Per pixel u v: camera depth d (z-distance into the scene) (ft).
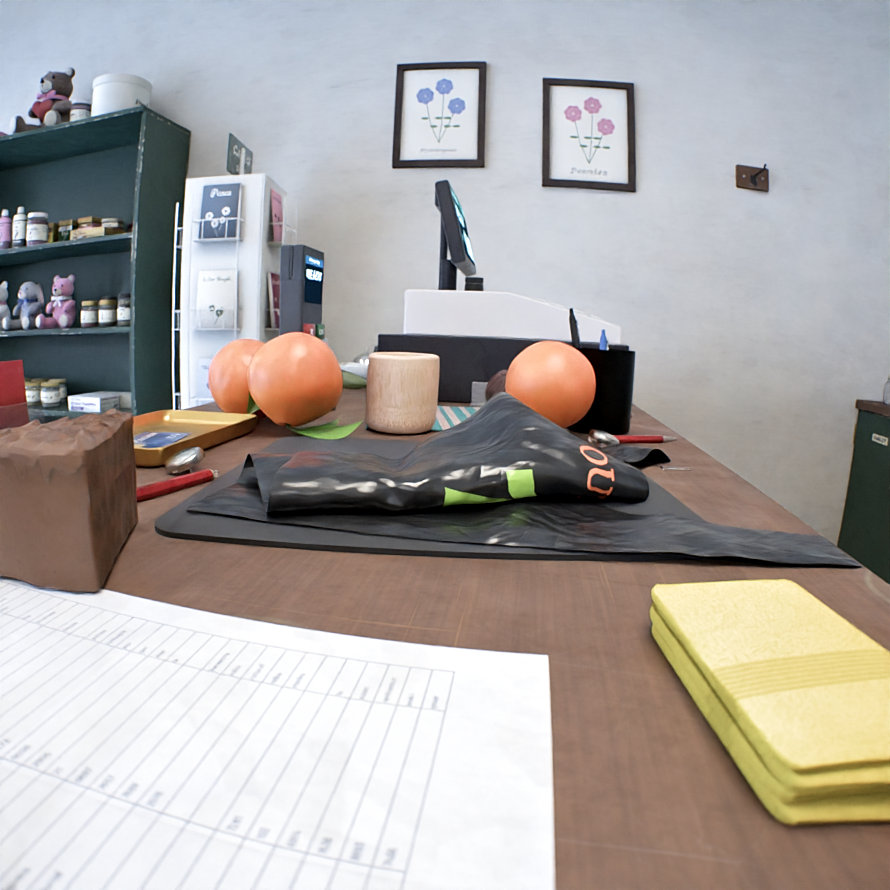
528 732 0.513
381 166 6.156
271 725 0.506
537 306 3.023
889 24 4.974
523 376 1.993
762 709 0.429
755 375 5.888
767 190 5.480
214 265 5.216
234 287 5.194
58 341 7.125
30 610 0.654
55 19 6.433
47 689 0.501
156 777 0.411
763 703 0.438
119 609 0.697
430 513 1.132
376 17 5.856
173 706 0.514
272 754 0.464
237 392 2.111
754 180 5.473
